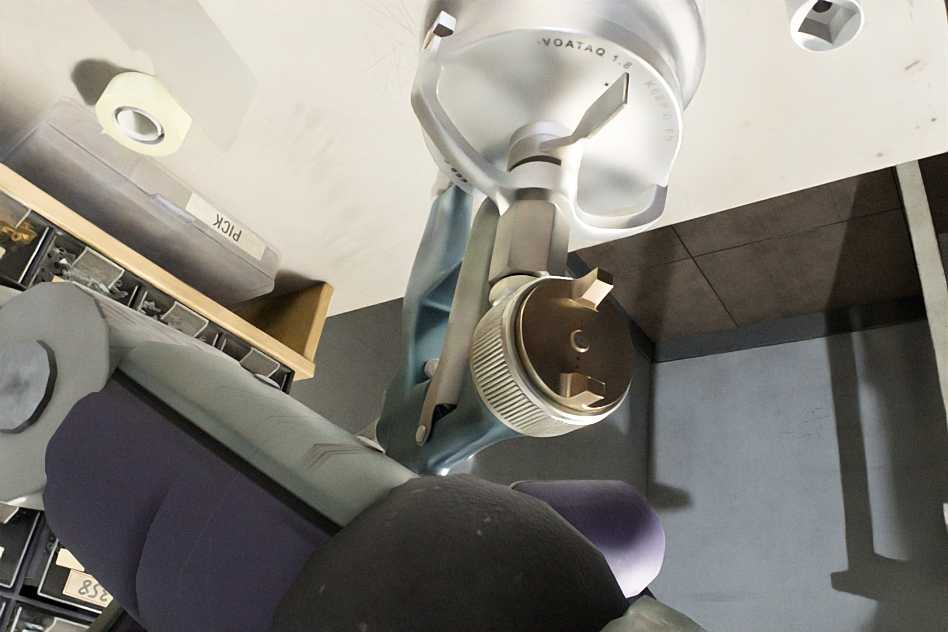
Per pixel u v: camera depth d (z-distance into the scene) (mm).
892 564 1441
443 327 255
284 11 378
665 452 1880
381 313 1125
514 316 156
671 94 200
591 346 160
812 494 1613
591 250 1735
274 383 52
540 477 1430
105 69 433
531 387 151
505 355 154
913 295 1688
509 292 187
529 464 1405
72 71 438
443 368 208
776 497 1658
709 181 439
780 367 1813
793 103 379
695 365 1958
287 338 599
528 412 156
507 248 194
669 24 210
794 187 432
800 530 1589
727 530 1686
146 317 56
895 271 1626
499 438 180
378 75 407
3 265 448
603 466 1674
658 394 1979
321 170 486
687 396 1925
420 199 496
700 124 402
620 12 200
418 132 441
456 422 188
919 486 1485
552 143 205
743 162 421
